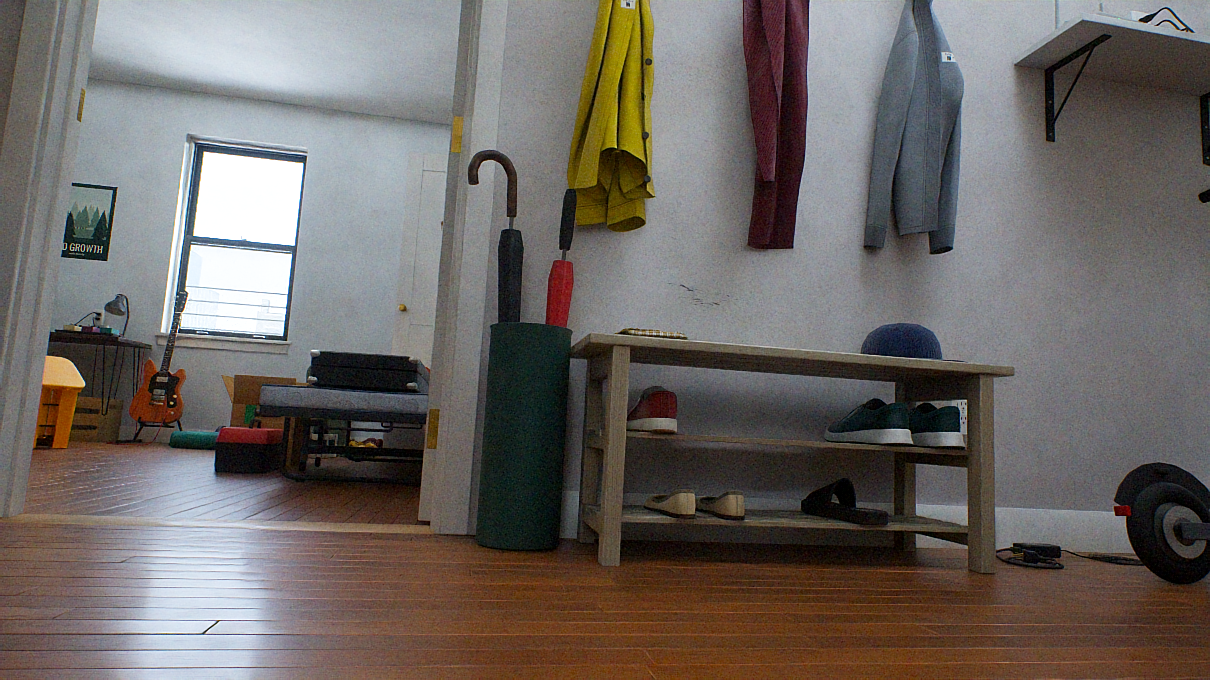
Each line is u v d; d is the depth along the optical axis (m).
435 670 0.735
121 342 4.882
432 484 1.773
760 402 1.826
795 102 1.838
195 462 3.451
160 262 5.398
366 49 4.802
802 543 1.792
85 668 0.688
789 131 1.851
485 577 1.198
